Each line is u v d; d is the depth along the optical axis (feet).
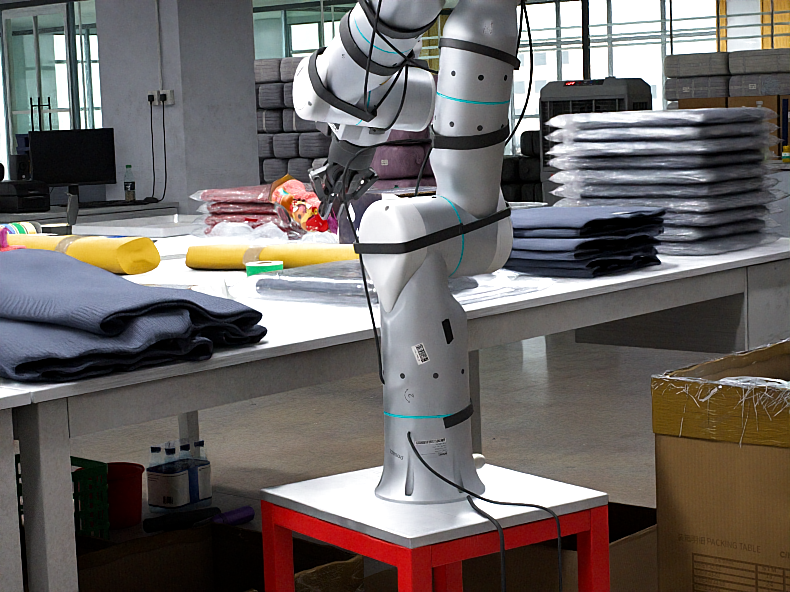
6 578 7.249
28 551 7.502
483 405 22.924
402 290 7.570
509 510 7.433
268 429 21.779
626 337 12.758
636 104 47.025
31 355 7.329
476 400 15.663
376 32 7.778
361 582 9.349
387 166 49.001
